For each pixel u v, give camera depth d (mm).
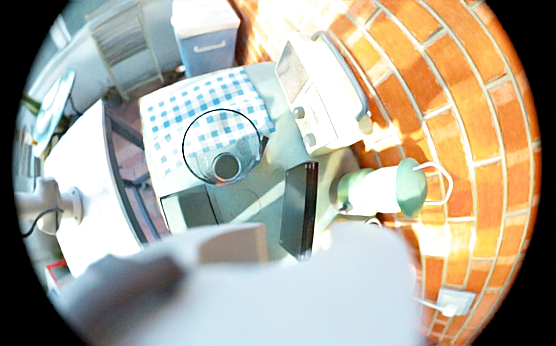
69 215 128
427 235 229
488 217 87
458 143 143
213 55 677
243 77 344
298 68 264
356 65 279
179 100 293
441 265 184
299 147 348
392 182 195
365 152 356
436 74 140
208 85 316
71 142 176
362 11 187
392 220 327
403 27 144
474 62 63
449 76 118
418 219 254
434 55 124
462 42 65
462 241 140
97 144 212
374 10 165
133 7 367
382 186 211
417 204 164
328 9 247
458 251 146
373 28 193
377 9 160
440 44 103
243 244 73
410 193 165
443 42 96
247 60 800
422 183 165
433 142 190
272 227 299
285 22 393
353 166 380
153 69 1014
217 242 57
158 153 260
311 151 318
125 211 227
